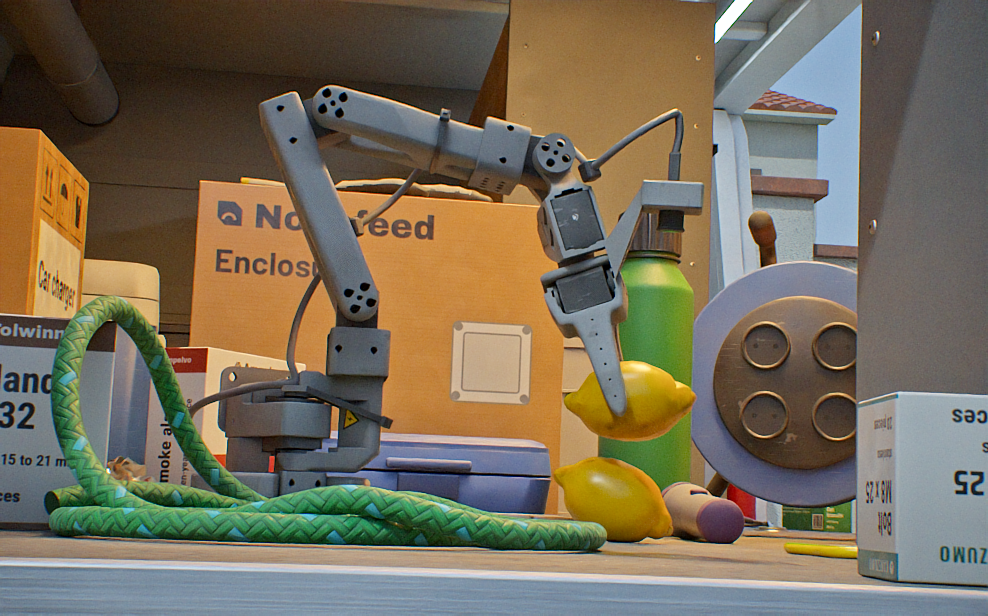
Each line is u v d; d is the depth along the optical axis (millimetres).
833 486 1435
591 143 2552
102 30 3360
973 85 801
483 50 3377
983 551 476
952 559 475
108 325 722
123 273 2098
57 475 708
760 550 859
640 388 880
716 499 1018
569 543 627
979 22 799
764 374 1455
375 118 885
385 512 587
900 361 879
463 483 1214
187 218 3575
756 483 1452
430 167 932
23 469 705
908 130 887
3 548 483
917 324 857
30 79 3571
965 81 812
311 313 1360
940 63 847
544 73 2557
